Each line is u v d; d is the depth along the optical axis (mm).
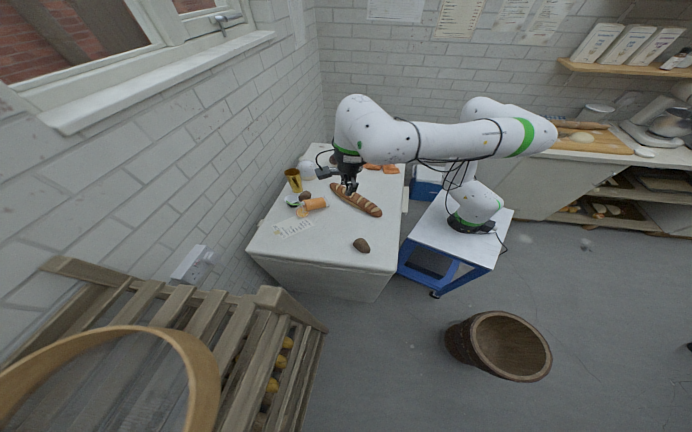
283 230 956
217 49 723
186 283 728
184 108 607
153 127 537
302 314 543
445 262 1416
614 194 1597
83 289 435
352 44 1422
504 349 1184
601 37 1141
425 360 1314
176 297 464
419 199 2197
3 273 355
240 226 986
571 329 1438
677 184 1669
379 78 1577
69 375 374
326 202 1073
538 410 1172
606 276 1691
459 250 1004
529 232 1964
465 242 1034
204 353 378
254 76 875
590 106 1457
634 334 1423
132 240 541
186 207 679
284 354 1190
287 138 1278
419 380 1250
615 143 1349
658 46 1139
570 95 1499
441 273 1365
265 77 949
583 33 1223
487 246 1021
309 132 1619
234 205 913
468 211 960
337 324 1440
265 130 1032
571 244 1884
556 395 1214
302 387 863
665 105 1337
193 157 668
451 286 1264
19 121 341
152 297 470
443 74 1497
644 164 1273
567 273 1703
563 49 1295
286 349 1343
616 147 1318
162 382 370
